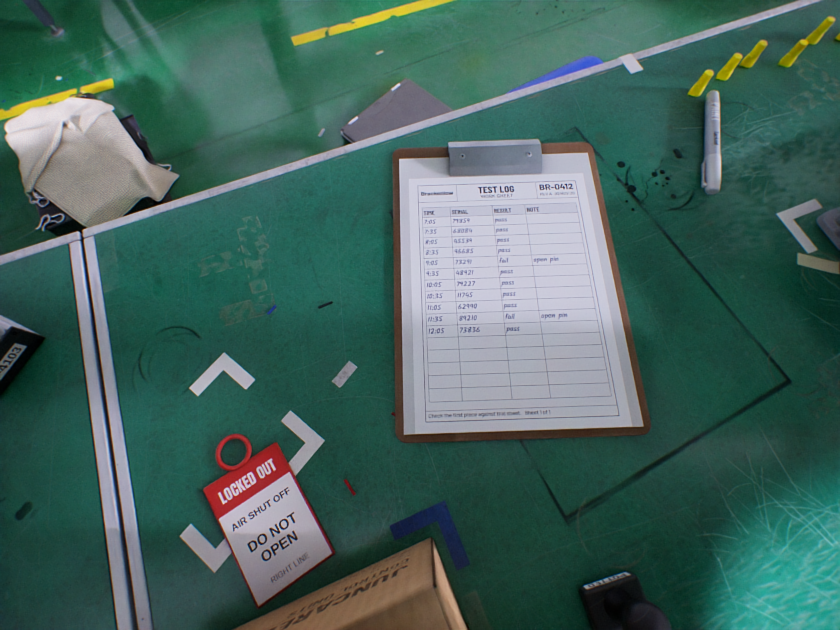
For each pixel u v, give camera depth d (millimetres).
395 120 1465
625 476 364
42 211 1209
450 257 432
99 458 373
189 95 1568
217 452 370
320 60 1621
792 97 505
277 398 390
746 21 549
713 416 380
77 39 1674
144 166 1435
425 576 232
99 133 1284
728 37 540
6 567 345
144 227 454
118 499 366
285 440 377
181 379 397
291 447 375
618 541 347
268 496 358
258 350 406
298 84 1580
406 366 394
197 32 1680
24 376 400
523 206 452
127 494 363
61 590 339
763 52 530
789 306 415
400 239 441
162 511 358
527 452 371
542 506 357
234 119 1526
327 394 391
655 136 488
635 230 446
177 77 1599
